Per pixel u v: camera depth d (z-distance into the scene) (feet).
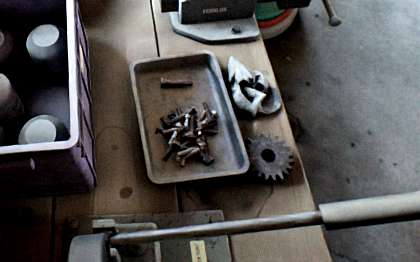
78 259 1.217
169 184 2.286
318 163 4.768
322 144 4.888
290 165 2.175
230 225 1.565
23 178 2.122
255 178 2.227
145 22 2.977
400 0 5.881
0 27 2.837
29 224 2.278
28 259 2.170
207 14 2.757
